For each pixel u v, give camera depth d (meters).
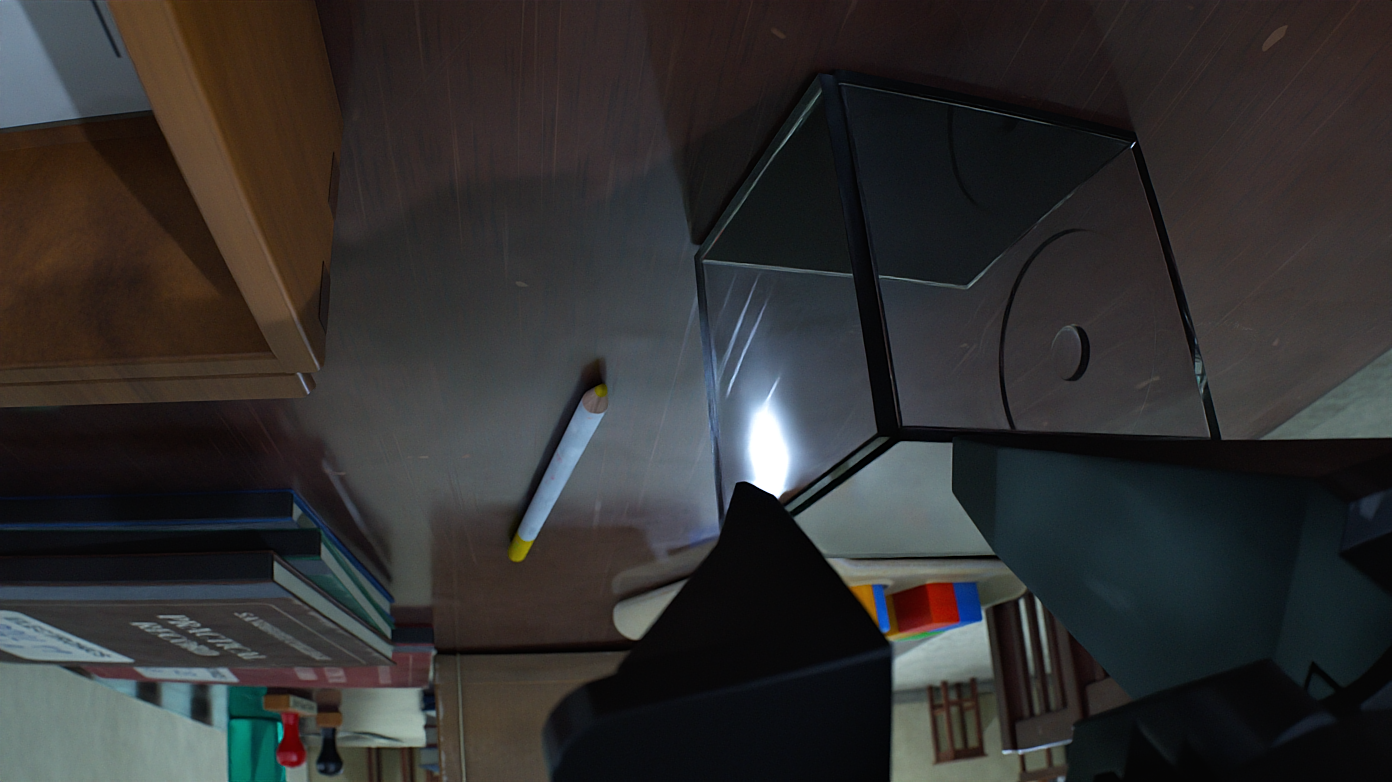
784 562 0.114
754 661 0.088
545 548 0.522
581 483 0.434
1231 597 0.119
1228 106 0.227
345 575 0.480
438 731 0.752
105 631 0.475
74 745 3.430
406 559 0.524
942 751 8.192
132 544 0.405
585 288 0.286
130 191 0.189
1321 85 0.219
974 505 0.171
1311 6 0.193
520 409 0.358
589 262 0.274
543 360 0.325
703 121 0.223
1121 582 0.138
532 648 0.780
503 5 0.185
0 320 0.176
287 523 0.412
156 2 0.100
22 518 0.398
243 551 0.398
